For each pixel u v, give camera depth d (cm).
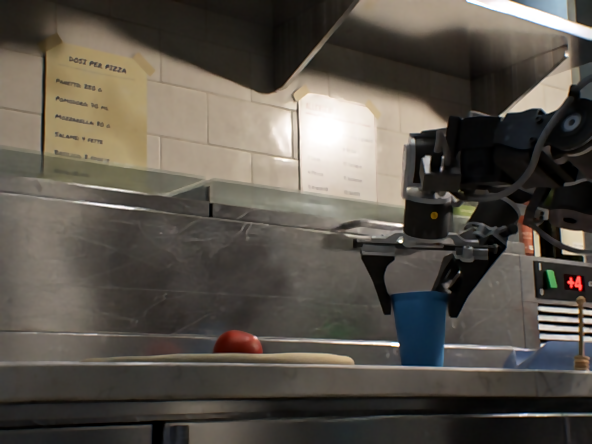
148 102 180.7
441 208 120.1
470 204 203.5
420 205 120.0
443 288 130.7
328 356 101.1
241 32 196.6
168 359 94.6
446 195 121.4
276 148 197.2
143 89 180.1
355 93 213.0
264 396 87.2
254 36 198.5
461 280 124.7
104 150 173.2
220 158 188.5
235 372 85.6
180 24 187.9
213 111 189.2
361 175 209.6
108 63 176.6
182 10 188.8
